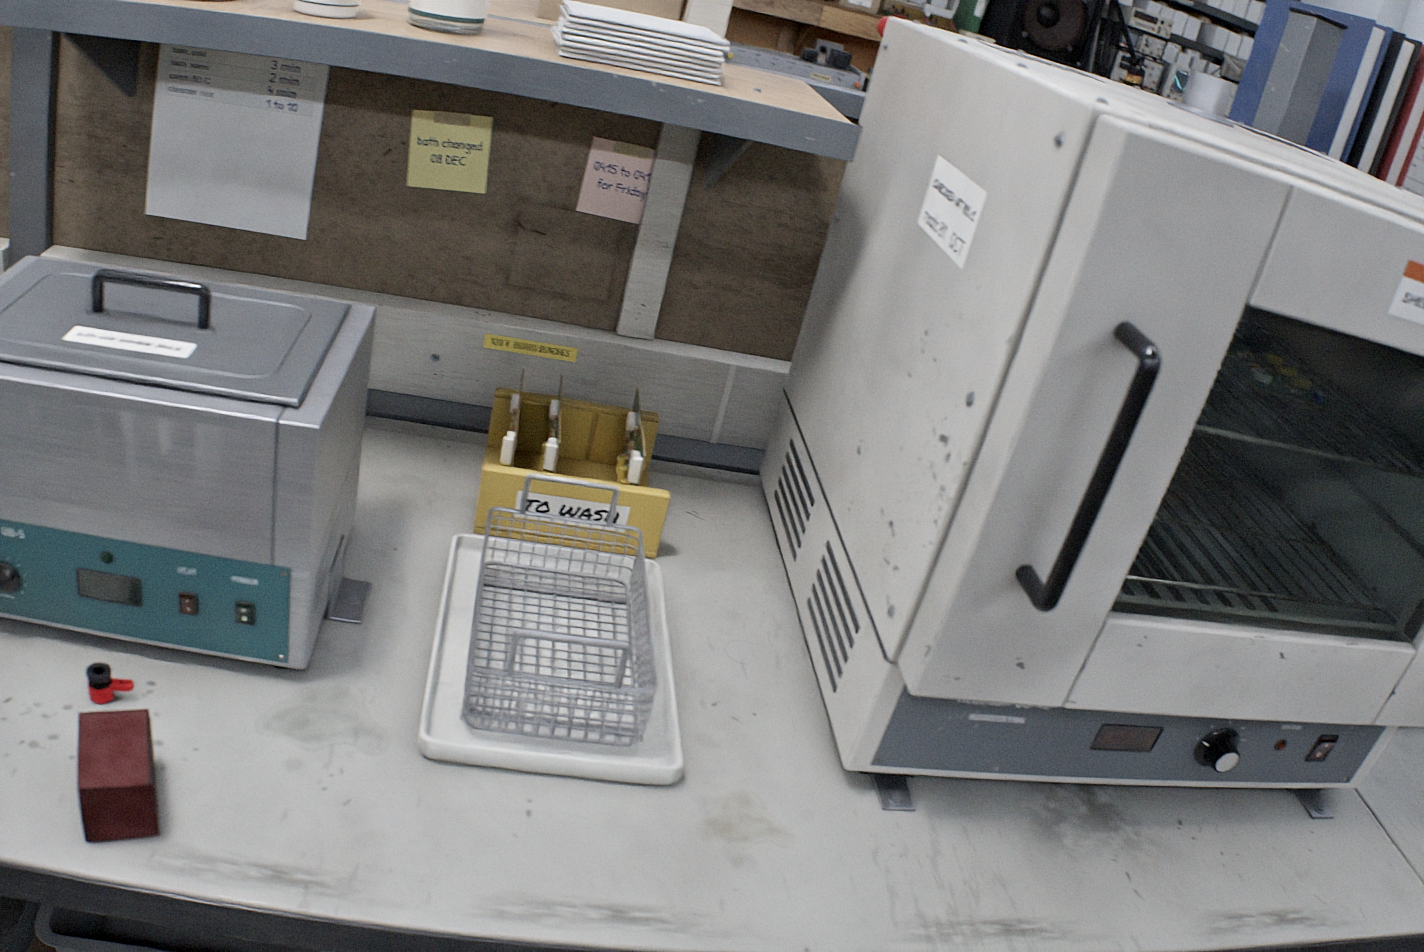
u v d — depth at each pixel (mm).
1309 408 943
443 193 1218
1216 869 861
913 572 787
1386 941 814
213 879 639
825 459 1038
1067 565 668
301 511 752
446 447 1213
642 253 1266
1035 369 658
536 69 886
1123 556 729
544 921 684
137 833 644
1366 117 1337
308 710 802
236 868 653
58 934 1076
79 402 693
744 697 947
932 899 777
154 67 1103
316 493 753
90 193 1159
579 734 851
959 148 819
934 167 867
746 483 1303
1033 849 847
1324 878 872
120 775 629
